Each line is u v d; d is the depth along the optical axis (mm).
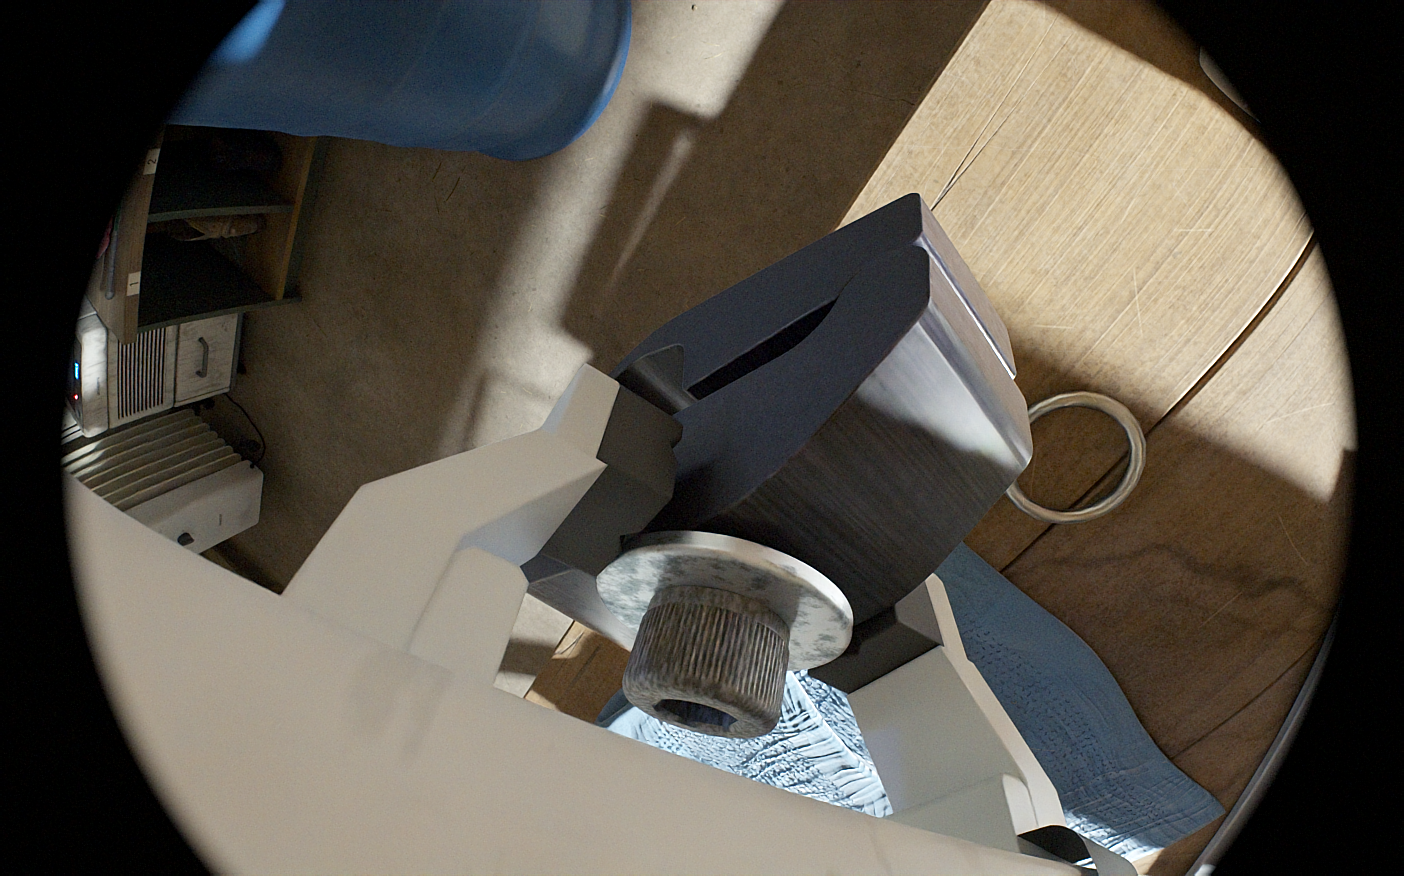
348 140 1145
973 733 70
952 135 187
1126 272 185
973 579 239
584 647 335
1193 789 242
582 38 796
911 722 76
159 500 1284
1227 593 212
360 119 624
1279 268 166
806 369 69
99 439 1366
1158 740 245
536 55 730
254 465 1541
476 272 1169
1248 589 208
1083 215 184
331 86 536
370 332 1317
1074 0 158
